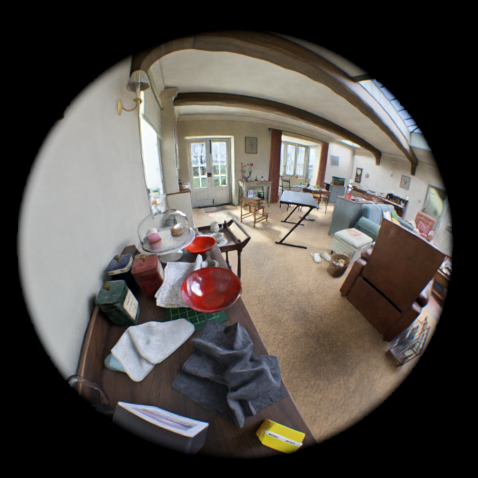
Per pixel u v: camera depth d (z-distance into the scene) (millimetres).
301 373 787
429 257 432
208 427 145
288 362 885
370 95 839
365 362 702
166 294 438
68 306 209
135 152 845
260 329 1176
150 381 219
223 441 118
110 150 484
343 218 2307
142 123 1371
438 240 1993
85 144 289
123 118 549
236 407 171
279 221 3322
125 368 219
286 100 1900
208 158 3776
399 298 704
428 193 2856
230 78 1277
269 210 4032
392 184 3516
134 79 363
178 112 2369
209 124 3042
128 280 430
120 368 214
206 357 290
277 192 4581
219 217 3578
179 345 315
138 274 394
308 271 1819
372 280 997
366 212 1897
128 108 579
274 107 2085
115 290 313
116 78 307
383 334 797
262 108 2093
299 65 689
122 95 444
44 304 132
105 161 455
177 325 355
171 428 83
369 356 732
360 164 4677
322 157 4276
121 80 361
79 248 304
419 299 551
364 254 1134
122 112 515
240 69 1051
